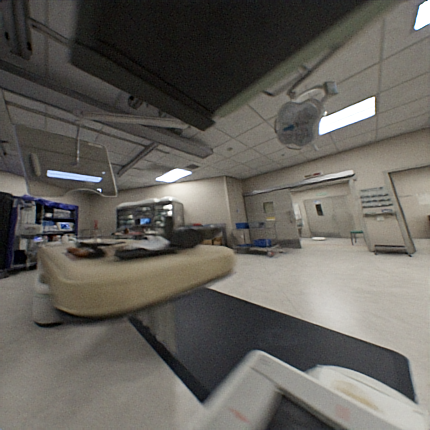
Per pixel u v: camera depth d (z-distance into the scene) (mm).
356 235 5664
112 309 233
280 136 1880
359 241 4849
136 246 456
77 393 727
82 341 1076
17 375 840
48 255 562
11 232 3074
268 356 366
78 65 358
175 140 2435
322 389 279
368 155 3430
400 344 897
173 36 322
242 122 2468
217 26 310
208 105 511
